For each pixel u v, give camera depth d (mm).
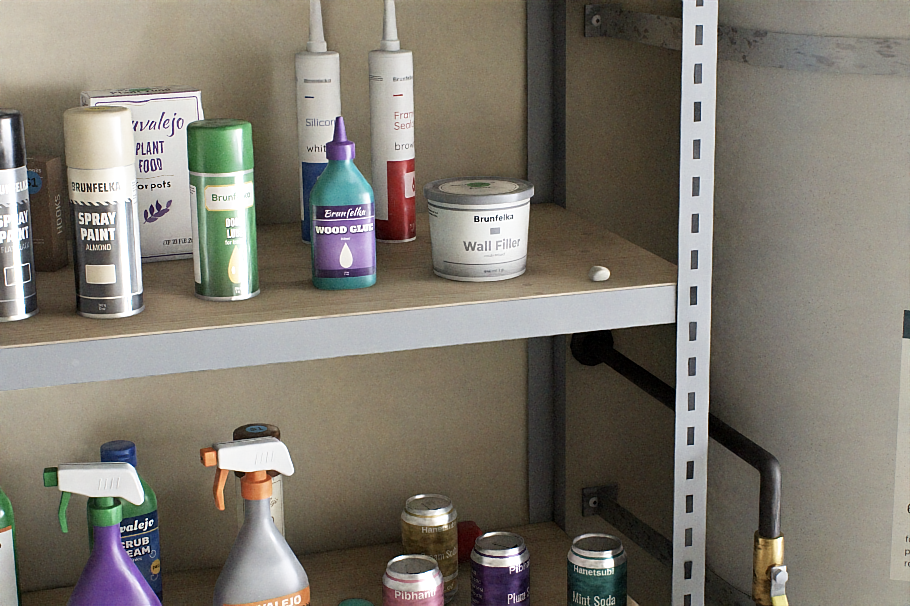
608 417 2281
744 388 1912
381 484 2203
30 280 1654
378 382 2169
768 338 1867
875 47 1713
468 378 2205
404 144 1930
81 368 1584
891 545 1834
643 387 2062
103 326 1620
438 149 2120
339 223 1723
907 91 1714
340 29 2047
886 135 1732
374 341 1666
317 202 1720
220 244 1690
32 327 1621
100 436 2075
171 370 1610
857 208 1763
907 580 1837
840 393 1818
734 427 1939
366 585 2083
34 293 1664
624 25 2076
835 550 1862
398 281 1775
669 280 1762
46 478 1713
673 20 1964
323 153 1924
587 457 2286
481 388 2214
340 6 2040
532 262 1849
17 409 2036
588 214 2202
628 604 2019
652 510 2335
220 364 1624
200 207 1687
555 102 2137
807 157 1785
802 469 1865
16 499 2062
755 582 1809
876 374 1795
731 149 1880
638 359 2274
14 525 1909
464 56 2102
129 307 1654
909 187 1736
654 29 2008
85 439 2070
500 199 1740
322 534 2195
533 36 2112
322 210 1719
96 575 1736
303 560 2161
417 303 1686
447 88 2105
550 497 2271
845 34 1729
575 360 2246
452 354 2191
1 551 1894
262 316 1647
